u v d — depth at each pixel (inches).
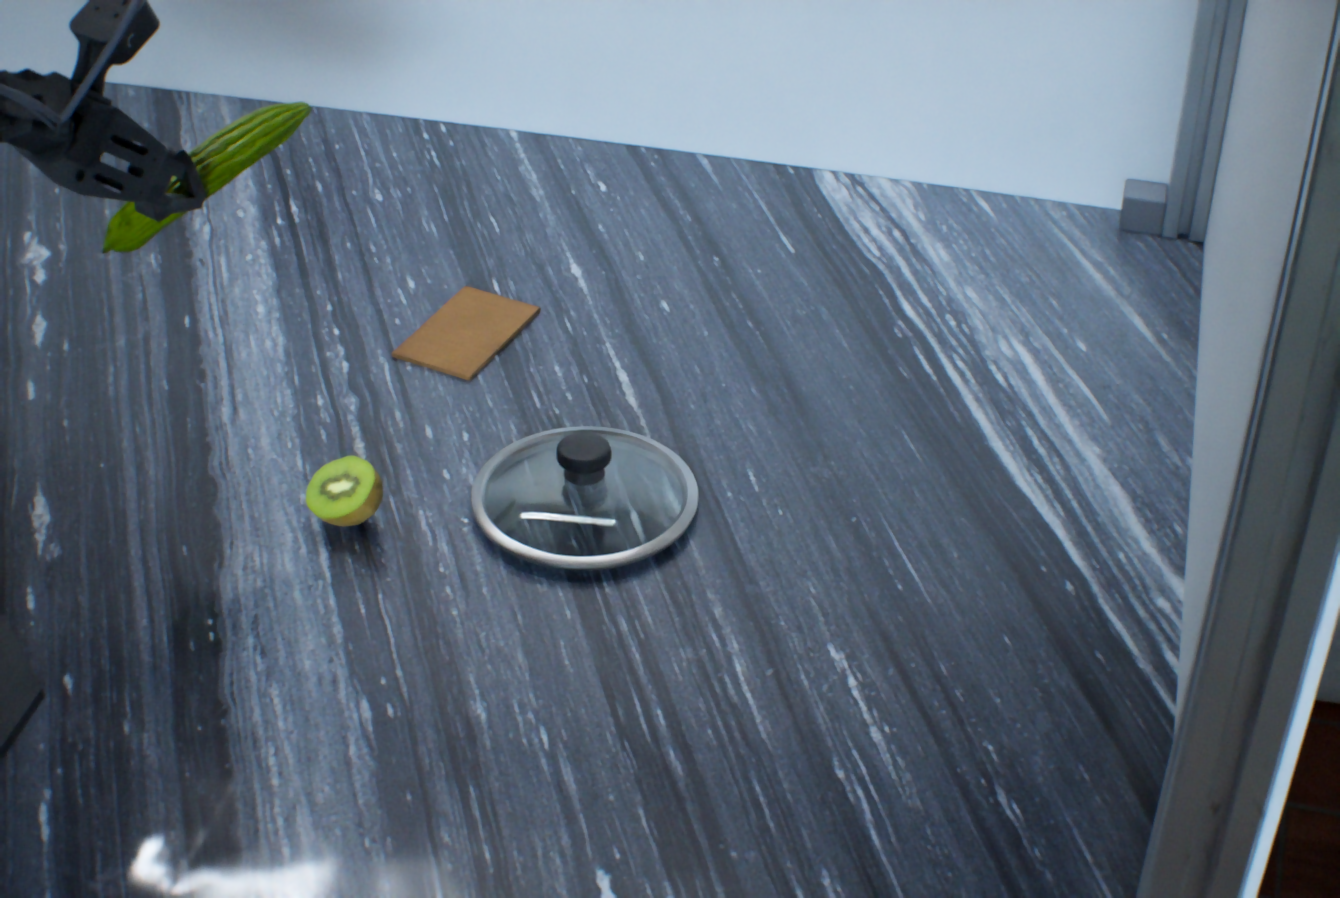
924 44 73.14
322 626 56.11
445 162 77.35
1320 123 25.40
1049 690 54.38
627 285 70.41
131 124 54.56
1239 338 51.84
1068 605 57.17
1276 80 51.52
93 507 60.20
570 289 70.17
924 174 76.25
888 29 73.14
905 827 50.37
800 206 74.94
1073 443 63.35
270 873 48.88
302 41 79.36
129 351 66.87
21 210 74.30
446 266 71.30
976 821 50.54
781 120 76.39
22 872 48.69
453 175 76.54
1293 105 45.95
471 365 66.10
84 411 64.12
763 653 55.47
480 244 72.51
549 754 52.29
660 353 67.08
